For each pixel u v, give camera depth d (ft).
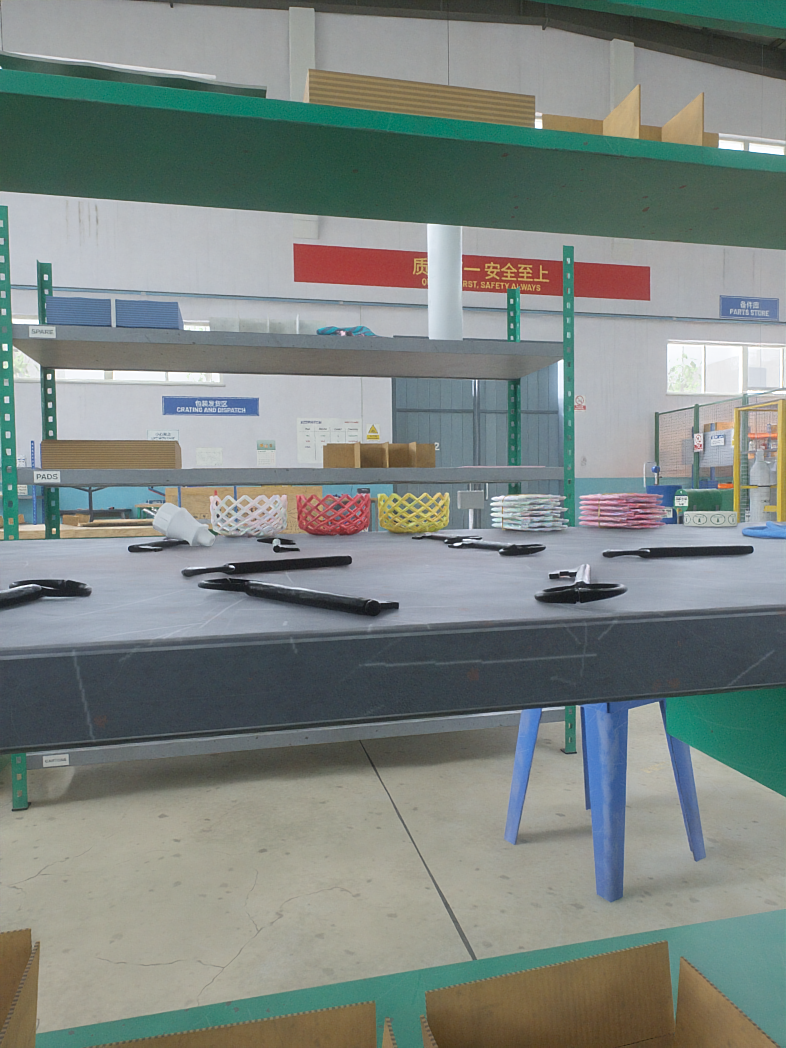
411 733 7.632
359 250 38.337
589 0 3.681
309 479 7.300
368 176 3.068
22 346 7.058
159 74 2.612
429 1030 2.308
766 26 3.912
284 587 1.178
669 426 42.875
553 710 7.994
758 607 1.079
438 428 40.912
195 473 7.047
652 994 2.660
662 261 42.411
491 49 39.630
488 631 0.972
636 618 1.027
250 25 36.716
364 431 38.733
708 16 3.827
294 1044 2.333
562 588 1.194
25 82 2.419
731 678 1.060
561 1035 2.548
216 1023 3.234
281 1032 2.326
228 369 8.453
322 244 37.899
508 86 39.920
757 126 43.546
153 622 1.004
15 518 6.689
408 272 38.977
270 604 1.160
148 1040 2.243
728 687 1.061
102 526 11.304
